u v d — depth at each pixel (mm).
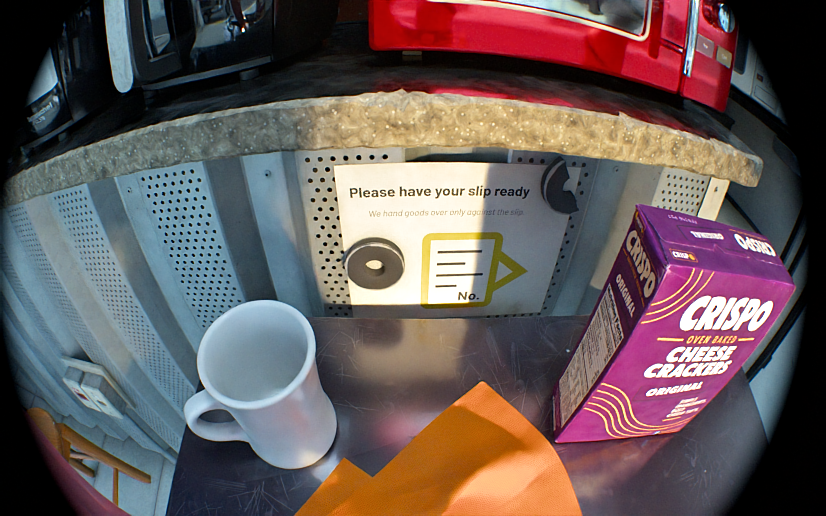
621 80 394
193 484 258
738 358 195
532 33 301
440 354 381
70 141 283
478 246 395
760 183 910
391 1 284
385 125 269
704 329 181
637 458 273
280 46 324
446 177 343
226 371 260
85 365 561
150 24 253
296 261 450
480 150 358
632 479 258
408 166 335
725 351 191
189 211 355
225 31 274
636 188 374
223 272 411
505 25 298
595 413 256
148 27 255
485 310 459
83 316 474
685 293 167
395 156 329
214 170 336
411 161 344
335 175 339
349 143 279
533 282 432
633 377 220
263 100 267
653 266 176
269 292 474
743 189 1030
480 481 267
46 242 372
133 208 386
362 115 265
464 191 353
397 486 273
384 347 387
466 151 366
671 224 188
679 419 258
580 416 262
